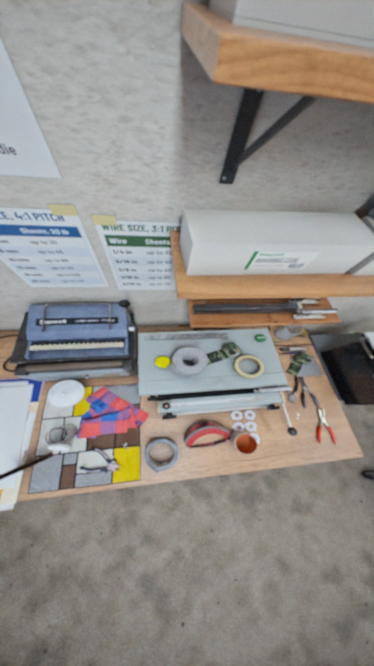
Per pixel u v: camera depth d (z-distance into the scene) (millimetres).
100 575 1156
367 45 144
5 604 1073
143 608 1112
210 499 1373
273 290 387
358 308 975
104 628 1066
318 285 406
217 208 406
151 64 227
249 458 751
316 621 1150
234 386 698
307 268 402
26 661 994
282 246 333
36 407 763
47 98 246
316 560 1275
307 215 378
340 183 375
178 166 328
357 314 1054
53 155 301
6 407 753
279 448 777
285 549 1286
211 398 736
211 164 329
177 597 1143
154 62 226
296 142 308
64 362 688
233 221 345
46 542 1199
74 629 1055
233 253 337
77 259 513
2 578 1115
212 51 119
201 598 1150
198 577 1189
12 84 233
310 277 415
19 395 777
